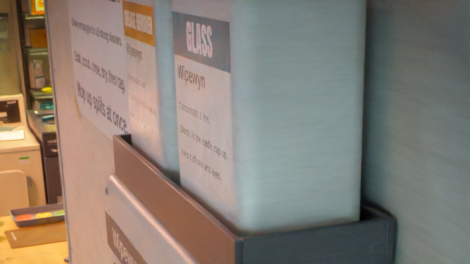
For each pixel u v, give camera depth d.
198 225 0.507
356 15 0.446
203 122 0.499
